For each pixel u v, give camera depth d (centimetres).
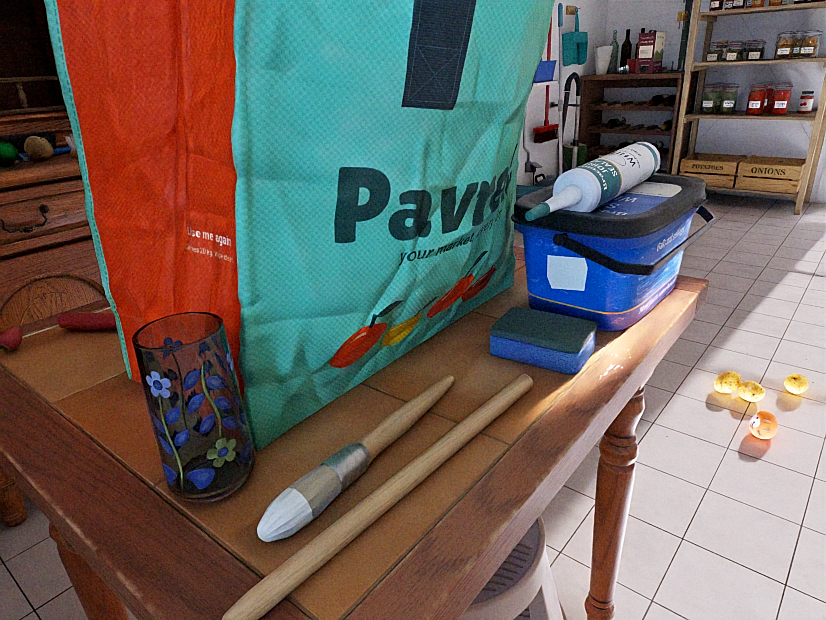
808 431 162.0
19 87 145.3
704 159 417.6
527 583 70.7
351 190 41.6
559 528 133.5
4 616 118.9
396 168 42.0
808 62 365.0
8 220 122.9
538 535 77.3
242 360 42.9
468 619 67.4
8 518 140.8
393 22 36.4
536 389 52.4
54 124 148.2
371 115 39.0
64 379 58.5
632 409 78.5
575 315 63.4
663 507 138.0
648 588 117.5
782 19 366.1
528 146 385.8
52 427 50.5
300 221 41.4
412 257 47.1
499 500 39.5
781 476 145.8
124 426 50.1
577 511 138.2
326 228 42.4
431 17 36.8
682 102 383.6
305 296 43.5
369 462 42.2
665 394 182.8
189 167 42.9
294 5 34.4
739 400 177.8
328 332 45.8
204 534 37.9
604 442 83.9
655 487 144.4
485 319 66.9
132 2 39.9
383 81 37.9
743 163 374.5
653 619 111.1
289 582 32.7
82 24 41.6
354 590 33.4
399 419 45.6
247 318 41.6
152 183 45.7
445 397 51.9
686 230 68.2
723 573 120.0
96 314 68.5
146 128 43.9
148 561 36.0
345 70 36.9
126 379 57.9
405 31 36.9
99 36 41.6
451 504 39.5
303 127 38.2
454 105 41.2
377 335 51.4
